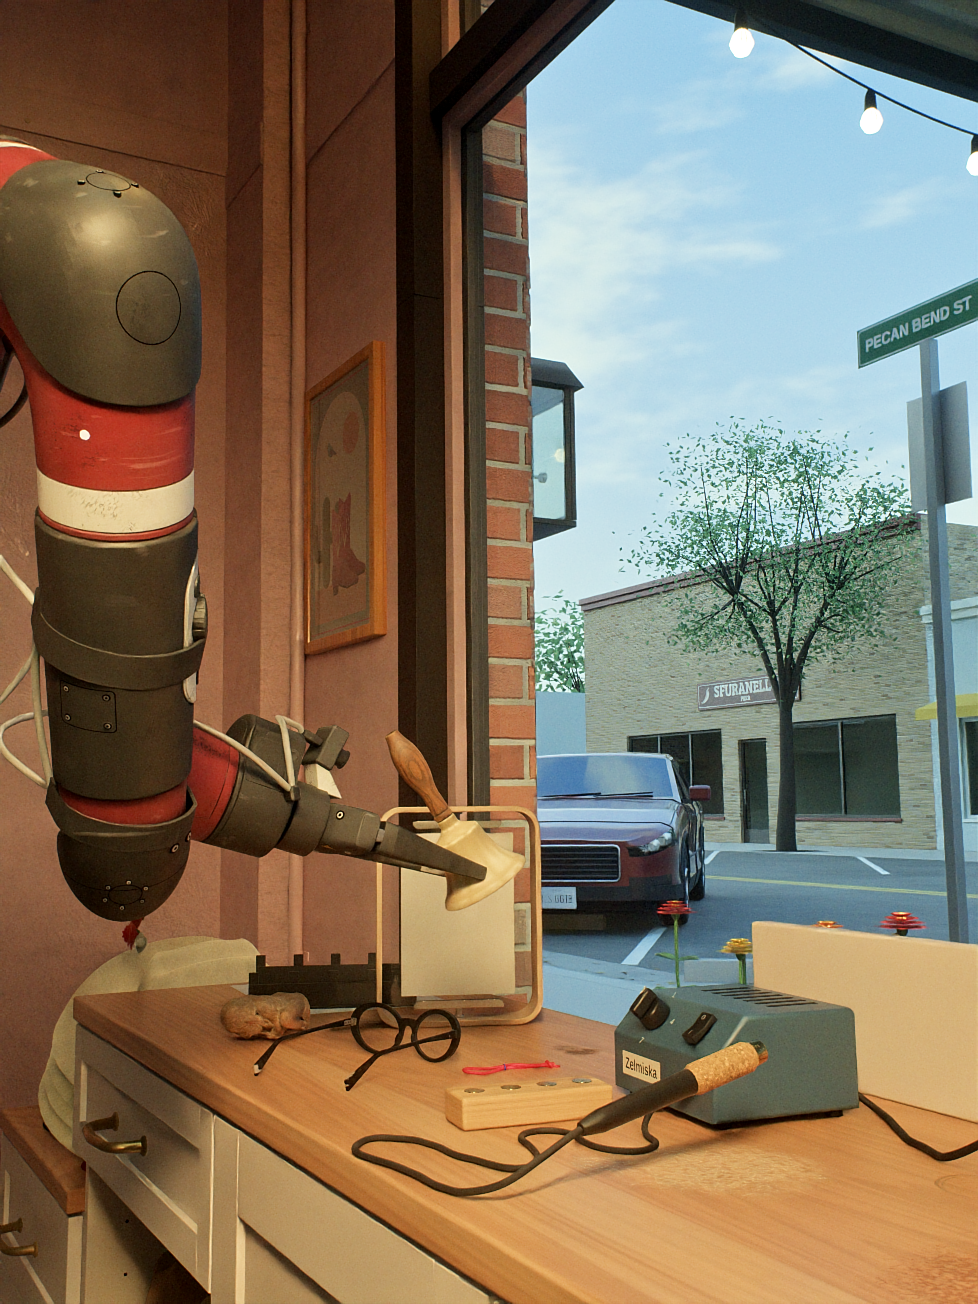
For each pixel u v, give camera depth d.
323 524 2.439
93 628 0.783
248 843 1.056
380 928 1.469
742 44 3.255
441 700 2.110
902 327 5.348
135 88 2.774
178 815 0.889
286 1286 1.062
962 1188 0.848
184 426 0.758
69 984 2.523
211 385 2.782
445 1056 1.253
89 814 0.858
